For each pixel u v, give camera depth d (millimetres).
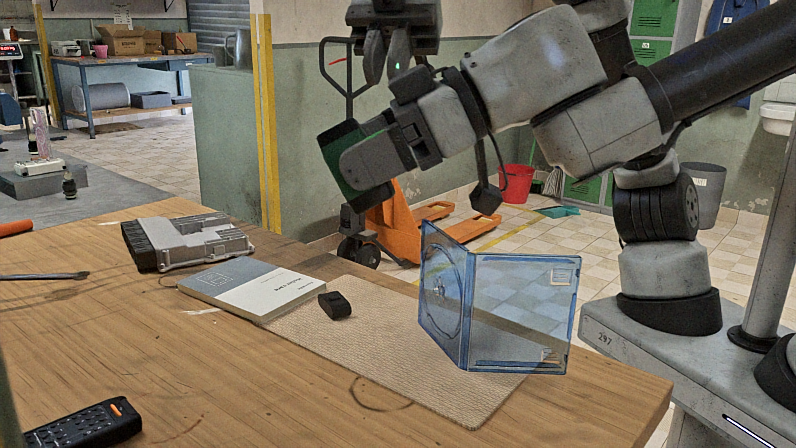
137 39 6588
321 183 3312
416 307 958
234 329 890
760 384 905
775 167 3871
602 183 4168
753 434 860
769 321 991
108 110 6545
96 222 1308
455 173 4362
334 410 716
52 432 636
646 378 792
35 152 1859
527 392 758
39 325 889
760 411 852
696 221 1098
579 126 485
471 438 675
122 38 6454
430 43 644
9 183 1441
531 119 522
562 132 490
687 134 4161
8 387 149
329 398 738
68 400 724
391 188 522
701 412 936
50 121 6874
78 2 6450
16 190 1429
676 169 1063
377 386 763
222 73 3092
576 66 482
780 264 957
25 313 922
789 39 463
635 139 485
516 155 5040
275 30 2831
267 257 1146
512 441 671
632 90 476
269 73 2860
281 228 3159
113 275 1057
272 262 1125
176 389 749
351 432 680
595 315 1122
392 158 494
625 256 1125
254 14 2796
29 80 8058
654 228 1077
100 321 904
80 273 1052
